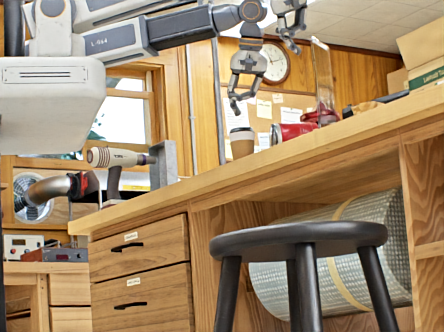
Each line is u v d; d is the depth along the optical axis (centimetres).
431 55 210.6
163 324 279.5
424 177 209.3
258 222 285.2
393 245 223.2
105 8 238.0
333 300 240.6
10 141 262.9
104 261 310.1
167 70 561.7
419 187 208.0
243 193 254.5
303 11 252.2
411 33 213.7
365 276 184.2
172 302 276.1
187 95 567.6
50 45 231.0
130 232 297.4
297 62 614.9
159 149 344.6
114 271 304.5
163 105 557.8
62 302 426.5
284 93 603.1
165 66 561.5
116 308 294.7
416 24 604.1
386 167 251.6
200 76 574.8
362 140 218.7
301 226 170.6
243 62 258.7
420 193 207.8
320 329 167.1
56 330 422.4
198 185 262.4
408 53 216.1
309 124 251.8
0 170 497.6
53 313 423.3
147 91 562.5
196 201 272.3
